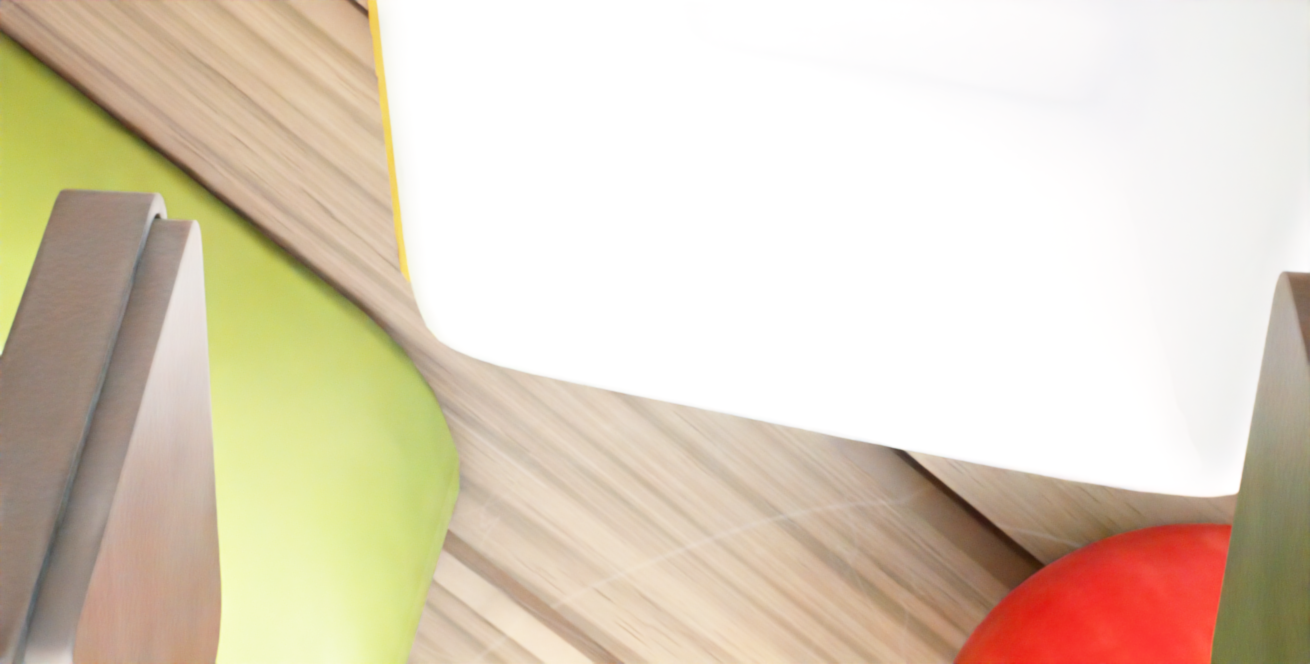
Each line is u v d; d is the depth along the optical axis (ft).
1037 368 1.014
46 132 1.255
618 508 1.400
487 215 1.003
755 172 1.036
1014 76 0.987
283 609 1.235
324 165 1.285
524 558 1.452
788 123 1.036
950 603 1.375
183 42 1.255
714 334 1.028
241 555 1.232
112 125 1.284
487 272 1.025
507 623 1.502
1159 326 1.008
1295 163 0.870
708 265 1.032
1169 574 1.155
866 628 1.409
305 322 1.303
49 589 0.456
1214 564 1.156
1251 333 0.938
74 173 1.256
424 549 1.329
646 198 1.038
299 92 1.256
